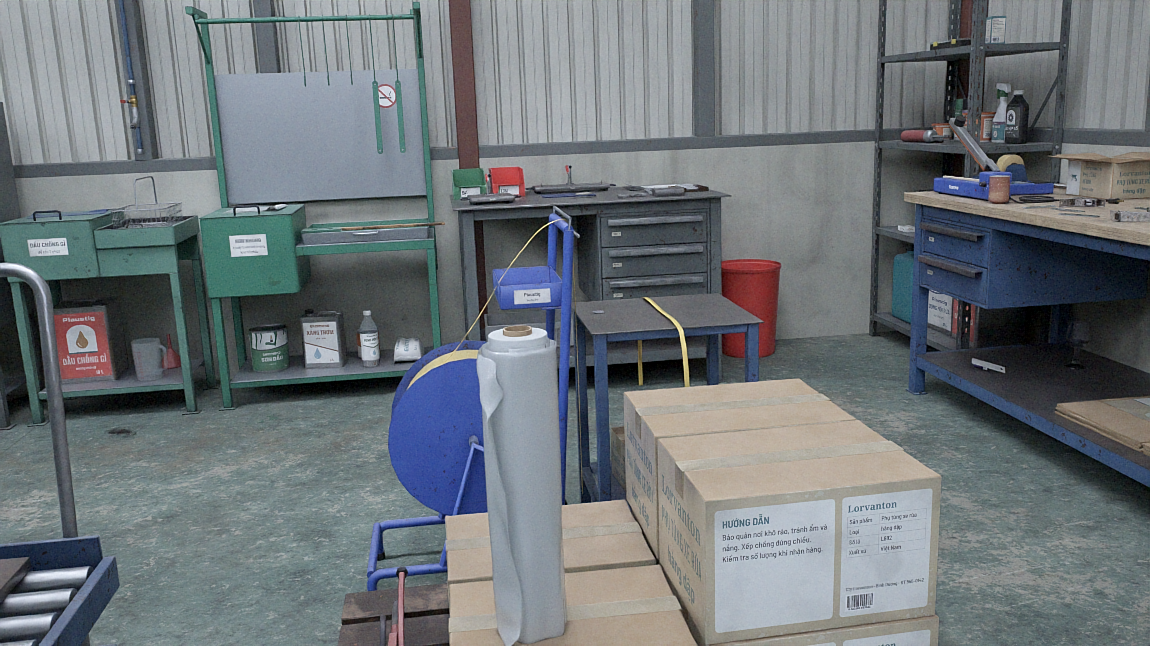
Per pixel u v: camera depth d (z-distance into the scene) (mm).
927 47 5004
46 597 1755
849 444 1704
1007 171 3869
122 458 3638
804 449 1687
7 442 3874
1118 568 2525
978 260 3522
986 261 3471
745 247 4960
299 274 4187
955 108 4898
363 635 2079
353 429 3878
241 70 4517
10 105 4416
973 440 3499
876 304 5090
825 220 4995
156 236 3992
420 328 4793
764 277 4635
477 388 2420
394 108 4508
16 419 4177
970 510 2911
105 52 4413
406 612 2170
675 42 4792
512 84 4715
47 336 1879
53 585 1833
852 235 5035
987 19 4083
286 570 2685
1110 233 2766
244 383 4209
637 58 4779
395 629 2019
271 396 4384
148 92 4442
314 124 4469
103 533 2973
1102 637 2209
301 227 4346
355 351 4668
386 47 4593
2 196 4134
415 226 4238
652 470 1824
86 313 4141
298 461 3538
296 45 4531
